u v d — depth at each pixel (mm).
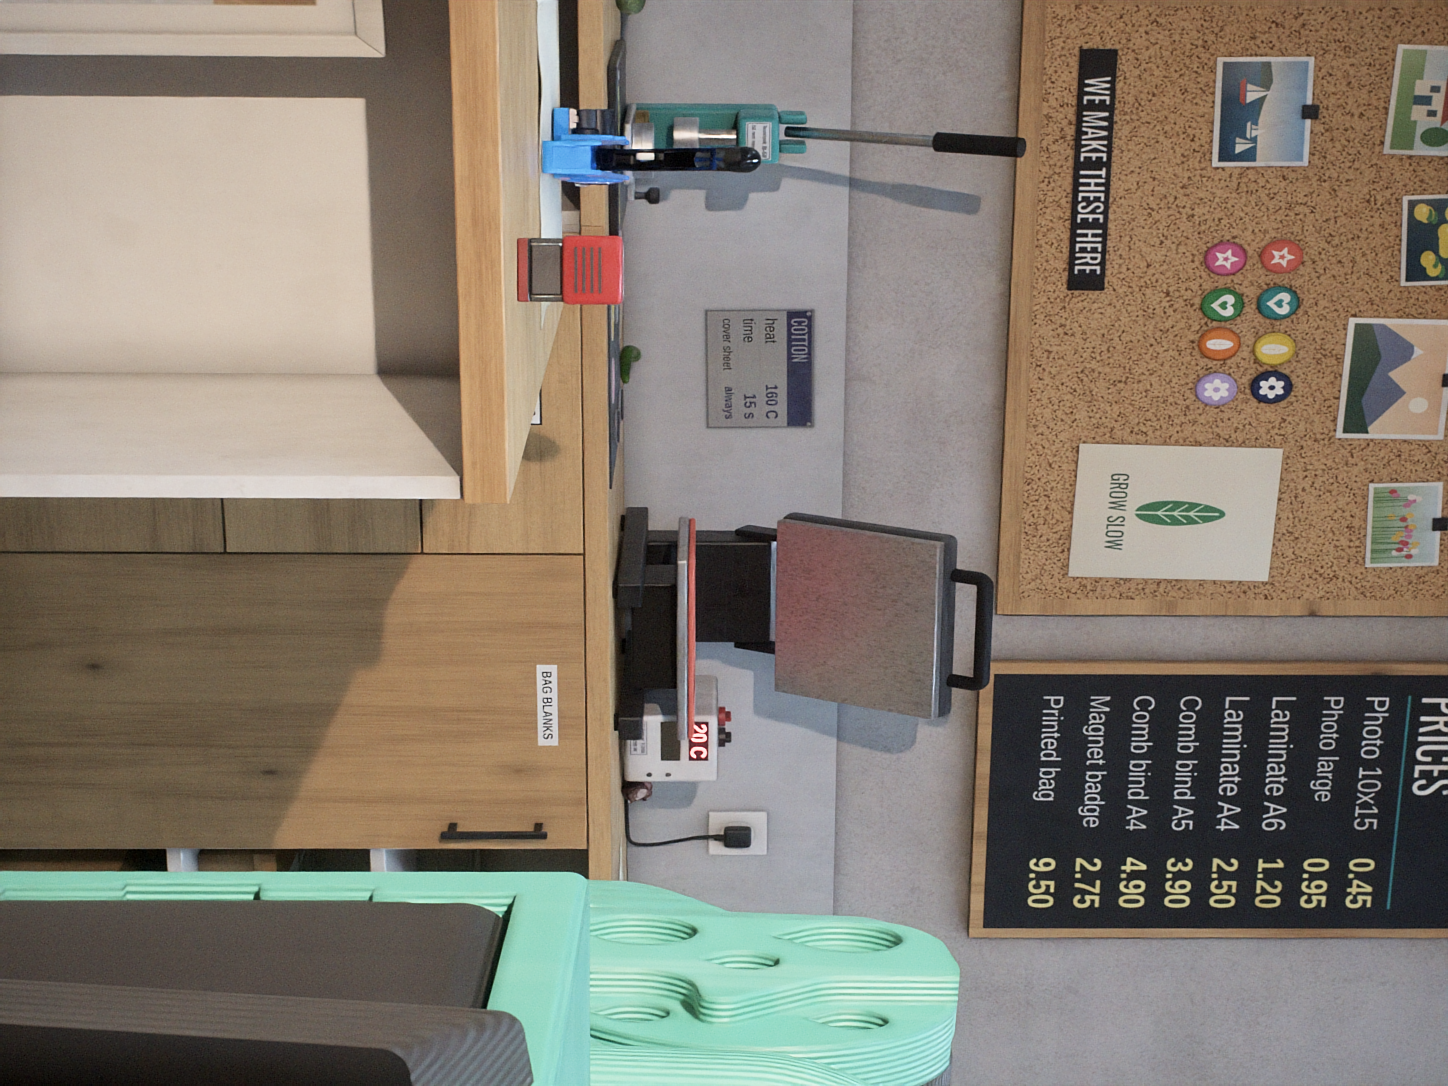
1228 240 4216
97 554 3700
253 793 3830
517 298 1985
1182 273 4233
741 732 4500
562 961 110
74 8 2028
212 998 96
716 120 3877
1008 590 4416
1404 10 4096
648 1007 144
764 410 4304
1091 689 4478
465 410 1897
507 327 1894
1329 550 4401
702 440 4320
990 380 4311
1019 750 4515
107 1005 93
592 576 3730
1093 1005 4713
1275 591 4424
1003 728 4500
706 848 4574
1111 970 4689
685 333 4258
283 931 113
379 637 3751
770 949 150
